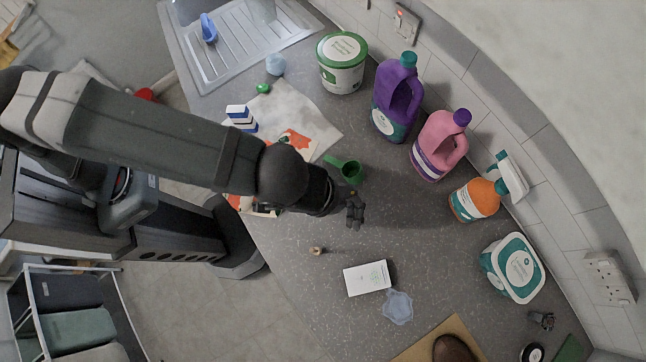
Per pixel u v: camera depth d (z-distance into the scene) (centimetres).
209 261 111.1
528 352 45.9
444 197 61.9
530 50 8.2
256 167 25.1
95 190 41.1
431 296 54.1
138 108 17.9
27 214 25.0
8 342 41.9
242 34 81.1
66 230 34.2
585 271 42.9
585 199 36.4
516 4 7.4
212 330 125.9
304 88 72.0
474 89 49.2
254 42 79.1
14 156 25.0
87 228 40.8
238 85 72.5
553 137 37.5
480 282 55.0
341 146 65.9
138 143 17.6
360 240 58.3
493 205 45.3
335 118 68.7
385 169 64.1
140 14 119.0
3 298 50.8
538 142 41.4
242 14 85.4
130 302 126.7
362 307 53.3
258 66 75.0
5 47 47.1
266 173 24.7
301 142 66.0
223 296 133.3
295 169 26.0
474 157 62.8
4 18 45.7
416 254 57.3
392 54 67.0
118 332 118.3
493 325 51.3
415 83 45.7
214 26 78.4
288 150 26.7
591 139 7.7
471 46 42.6
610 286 34.4
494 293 54.0
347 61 59.4
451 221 59.9
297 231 58.7
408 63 42.3
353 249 57.6
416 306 53.4
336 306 53.3
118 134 16.5
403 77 45.1
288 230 58.8
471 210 51.7
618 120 6.2
